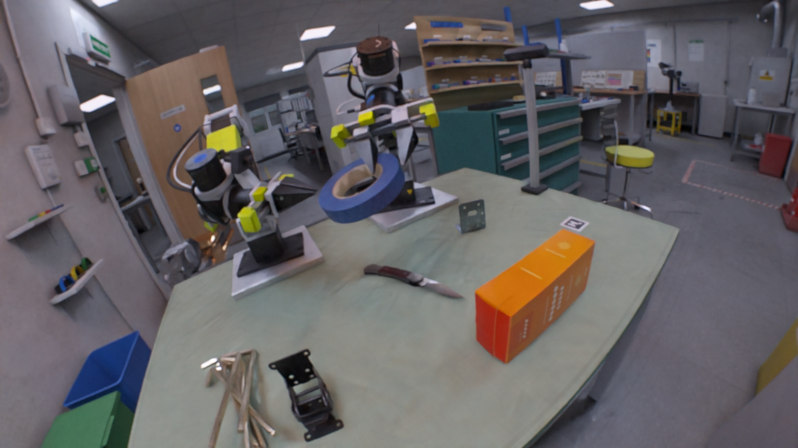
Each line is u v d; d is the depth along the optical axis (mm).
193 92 2021
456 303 432
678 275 1116
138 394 596
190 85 1982
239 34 3072
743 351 624
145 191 2187
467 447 230
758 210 1304
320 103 3019
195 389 329
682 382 665
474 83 1474
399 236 665
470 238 597
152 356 396
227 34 2893
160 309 1431
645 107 2897
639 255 415
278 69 6477
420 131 1666
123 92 1657
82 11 941
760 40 2055
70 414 407
